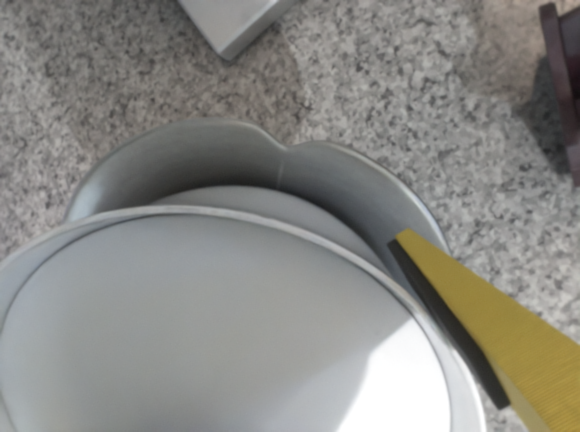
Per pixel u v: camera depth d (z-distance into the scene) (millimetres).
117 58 284
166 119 276
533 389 55
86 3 289
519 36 229
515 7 230
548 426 50
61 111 294
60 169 294
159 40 277
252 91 263
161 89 277
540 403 53
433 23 239
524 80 229
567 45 181
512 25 230
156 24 277
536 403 53
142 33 280
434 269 81
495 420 232
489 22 232
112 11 285
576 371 54
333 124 252
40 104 298
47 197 296
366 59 247
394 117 244
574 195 223
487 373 68
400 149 243
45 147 297
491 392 70
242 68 264
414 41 241
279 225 79
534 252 228
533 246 228
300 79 256
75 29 291
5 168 304
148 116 279
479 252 234
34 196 299
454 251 237
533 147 228
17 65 302
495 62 232
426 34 240
